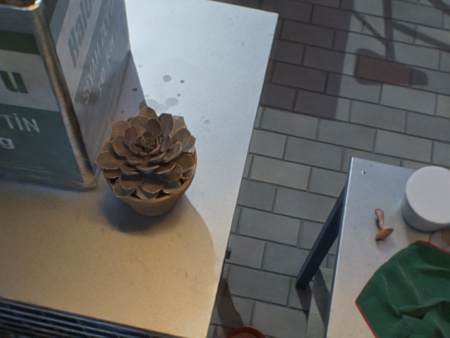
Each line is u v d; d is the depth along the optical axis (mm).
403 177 1314
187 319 756
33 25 522
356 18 2501
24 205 807
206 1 961
